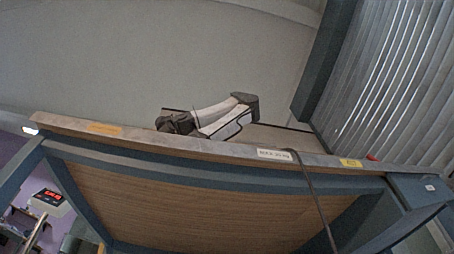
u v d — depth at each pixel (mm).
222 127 524
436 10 531
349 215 499
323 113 1862
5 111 2649
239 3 1956
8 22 1760
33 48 2209
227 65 2743
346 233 486
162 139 326
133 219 532
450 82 524
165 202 456
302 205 480
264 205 468
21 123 3235
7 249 1459
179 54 2617
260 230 571
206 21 2337
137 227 572
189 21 2327
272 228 566
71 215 2548
